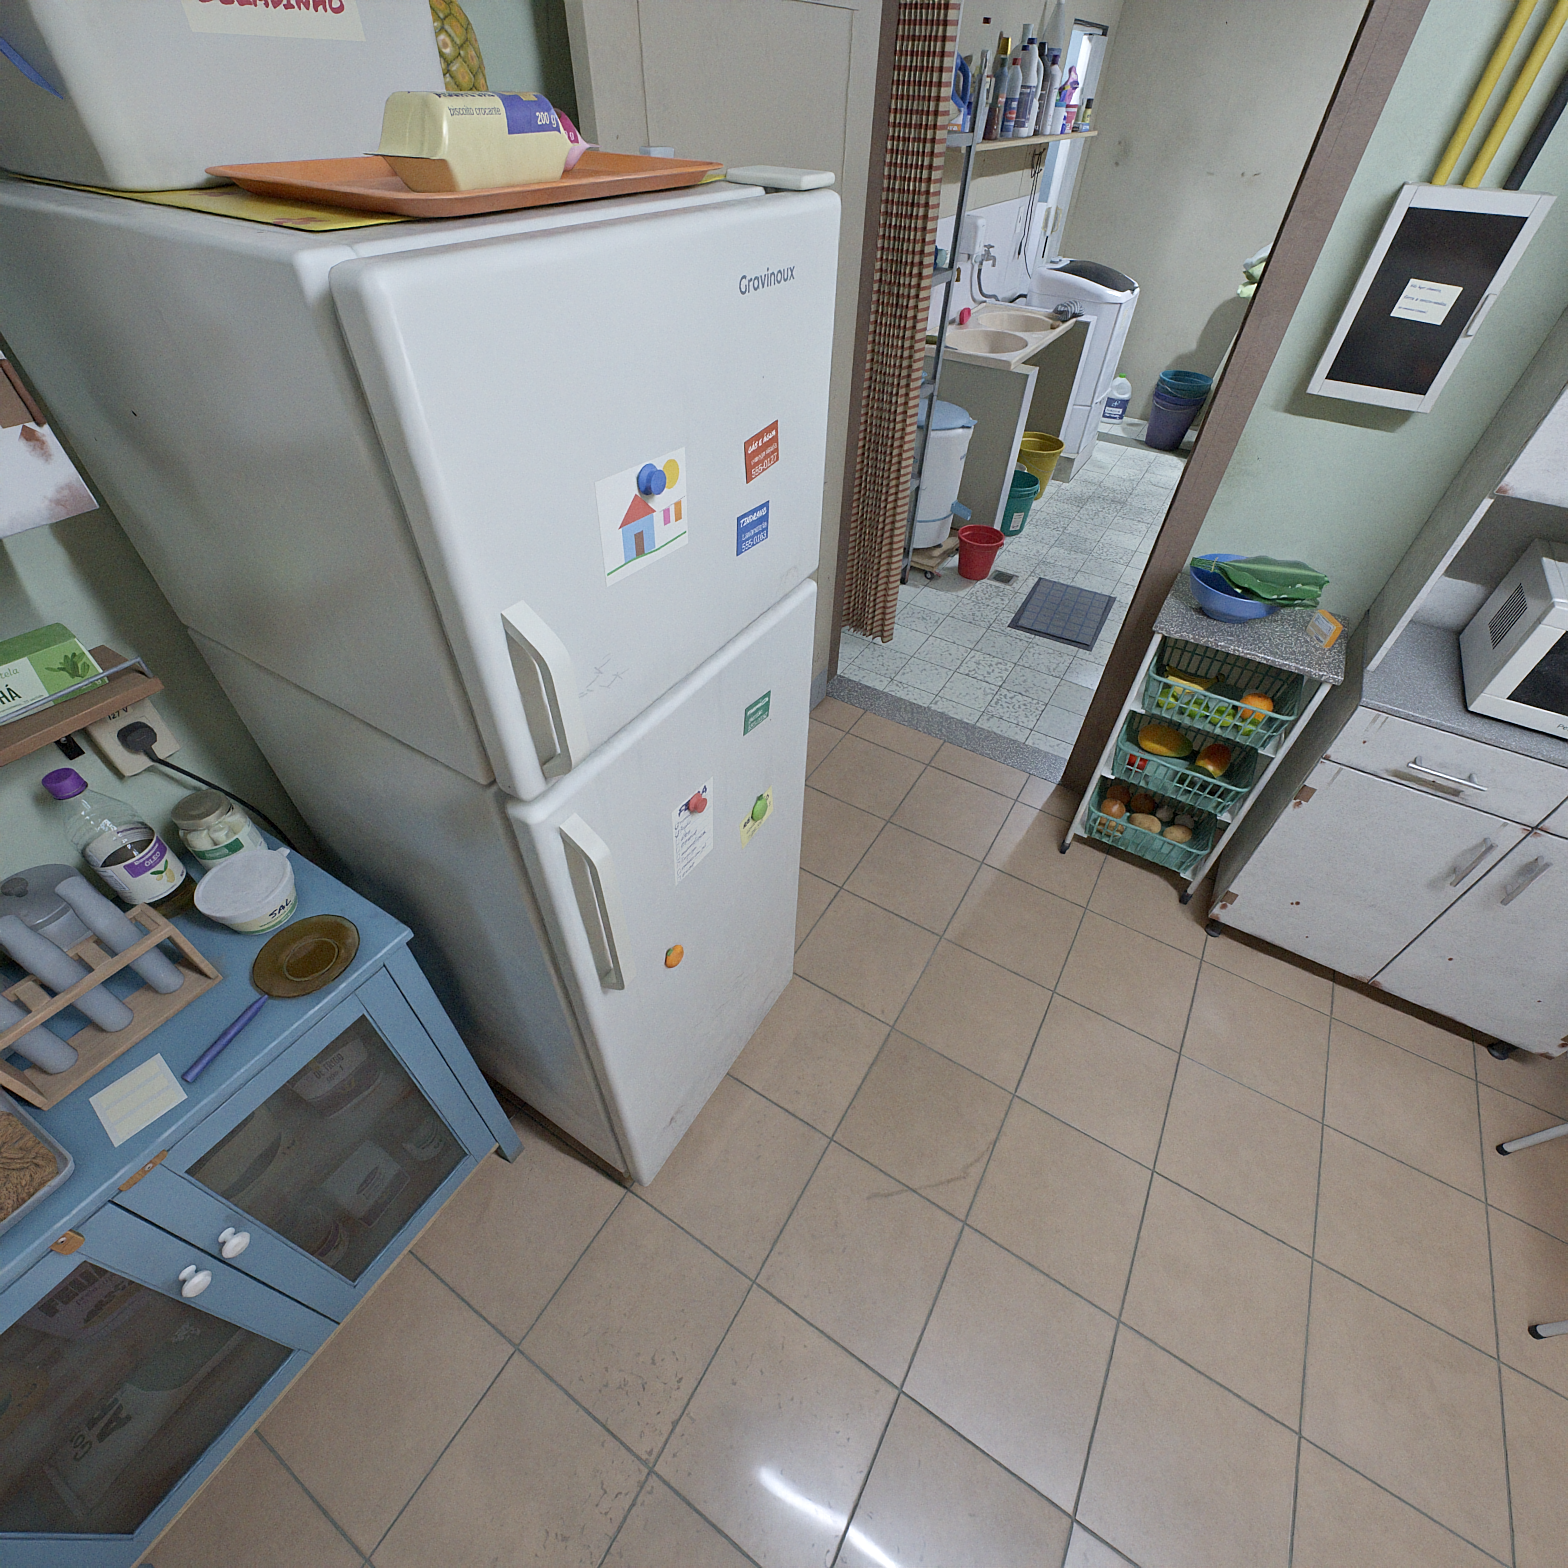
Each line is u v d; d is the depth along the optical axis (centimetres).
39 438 62.3
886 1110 177.0
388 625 67.0
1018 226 417.7
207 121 61.1
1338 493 171.3
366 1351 141.2
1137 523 418.3
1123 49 441.4
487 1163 165.9
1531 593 144.5
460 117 55.9
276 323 50.0
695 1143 170.3
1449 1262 157.3
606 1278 150.9
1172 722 225.2
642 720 87.4
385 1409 135.2
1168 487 457.0
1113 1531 126.6
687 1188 163.4
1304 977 206.9
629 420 65.7
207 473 68.1
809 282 81.1
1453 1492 131.4
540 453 58.8
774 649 108.4
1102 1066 186.4
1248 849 194.9
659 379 67.0
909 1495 129.1
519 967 107.9
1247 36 413.5
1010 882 228.4
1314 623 173.6
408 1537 123.6
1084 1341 145.6
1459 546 141.2
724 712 102.4
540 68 117.2
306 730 95.8
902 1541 125.0
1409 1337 147.7
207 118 61.0
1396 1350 146.1
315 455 56.9
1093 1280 153.1
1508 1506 130.4
